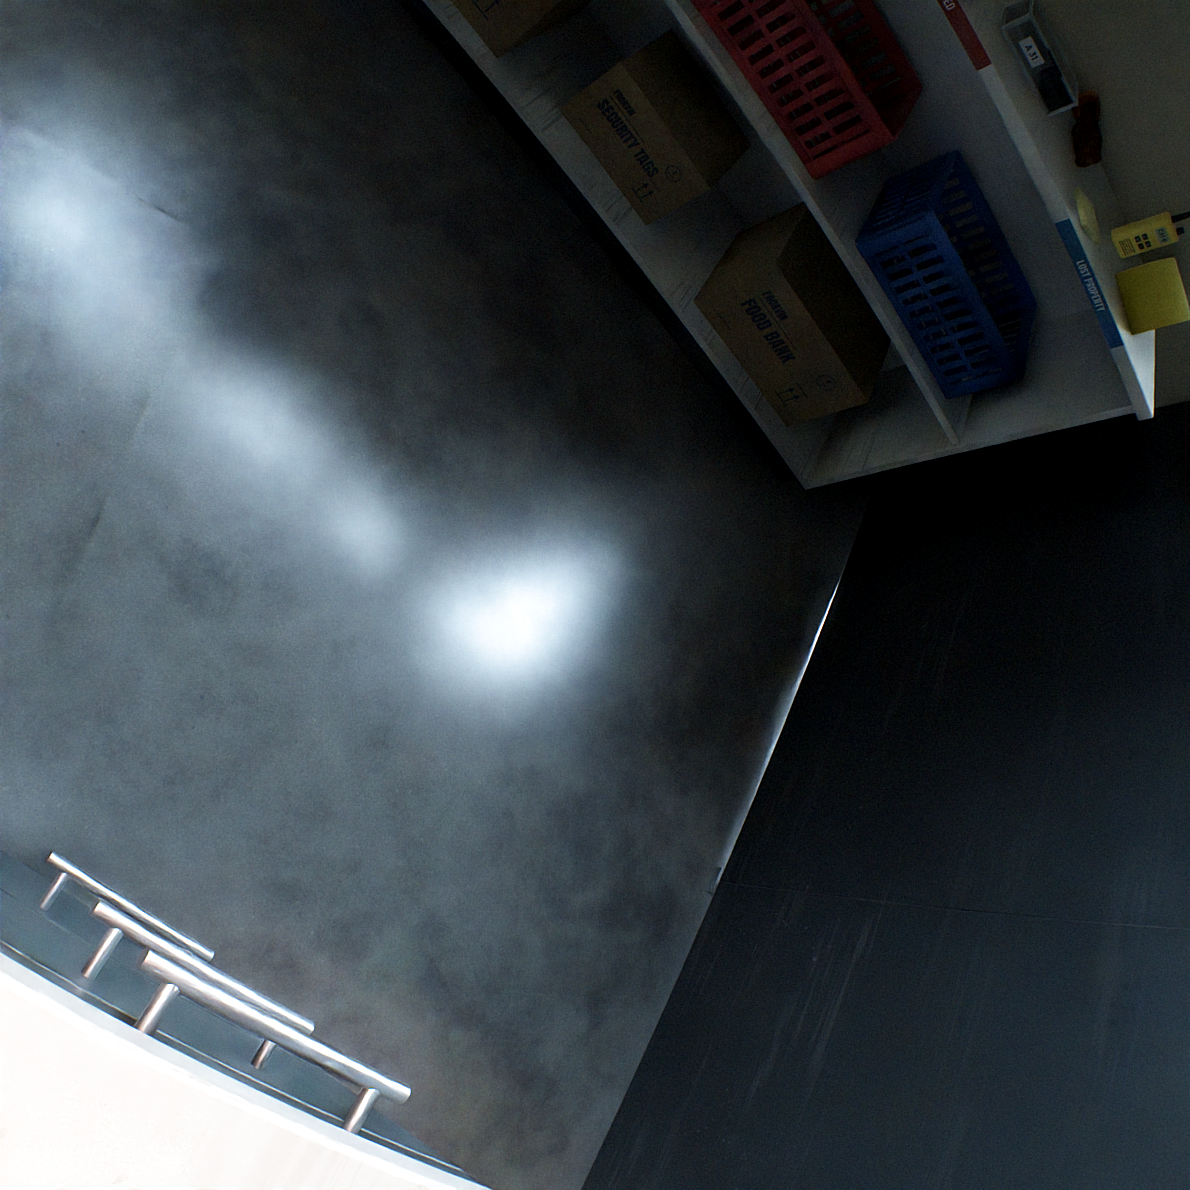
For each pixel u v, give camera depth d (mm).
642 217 1705
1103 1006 1109
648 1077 1526
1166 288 1300
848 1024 1357
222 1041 525
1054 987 1178
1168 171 1442
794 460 1977
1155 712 1373
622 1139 1458
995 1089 1127
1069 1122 1027
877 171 1649
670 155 1565
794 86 1328
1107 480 1813
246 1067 477
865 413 2052
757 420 1916
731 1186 1269
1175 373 1767
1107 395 1519
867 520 2306
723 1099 1398
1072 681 1535
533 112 1535
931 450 1773
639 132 1553
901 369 2087
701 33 1281
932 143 1619
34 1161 220
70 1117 231
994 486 2058
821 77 1538
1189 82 1296
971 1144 1091
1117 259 1423
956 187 1610
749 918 1651
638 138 1564
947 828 1504
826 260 1774
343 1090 638
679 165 1574
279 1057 619
